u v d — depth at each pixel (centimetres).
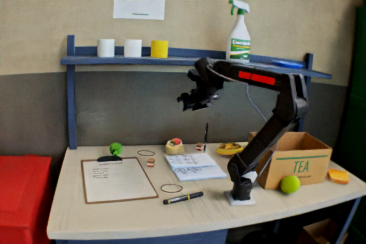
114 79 115.1
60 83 110.8
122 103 119.2
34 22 99.8
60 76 109.9
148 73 117.2
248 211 78.6
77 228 66.9
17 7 95.6
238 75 76.1
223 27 116.7
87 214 73.5
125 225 70.4
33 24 99.9
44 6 98.4
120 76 115.2
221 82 87.3
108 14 105.5
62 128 117.3
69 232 65.3
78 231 65.9
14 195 80.3
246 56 109.4
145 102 121.1
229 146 120.0
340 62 135.5
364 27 119.0
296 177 86.8
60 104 113.7
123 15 106.8
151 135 126.7
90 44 108.2
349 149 140.8
